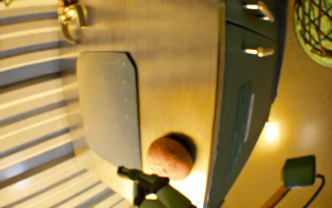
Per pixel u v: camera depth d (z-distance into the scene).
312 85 0.817
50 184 0.516
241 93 0.312
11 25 0.336
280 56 0.900
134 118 0.321
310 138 0.874
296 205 0.974
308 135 0.880
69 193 0.583
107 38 0.323
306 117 0.874
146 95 0.297
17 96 0.388
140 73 0.294
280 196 0.105
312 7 0.580
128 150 0.357
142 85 0.297
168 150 0.261
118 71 0.317
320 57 0.612
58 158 0.536
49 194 0.505
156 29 0.255
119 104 0.336
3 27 0.317
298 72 0.855
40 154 0.483
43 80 0.453
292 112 0.925
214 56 0.216
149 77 0.285
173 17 0.234
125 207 0.857
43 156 0.492
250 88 0.365
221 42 0.212
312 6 0.578
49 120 0.498
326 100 0.775
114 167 0.421
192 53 0.232
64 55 0.449
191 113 0.256
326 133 0.801
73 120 0.500
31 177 0.438
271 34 0.578
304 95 0.860
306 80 0.834
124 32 0.294
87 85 0.392
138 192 0.177
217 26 0.204
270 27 0.546
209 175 0.273
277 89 0.957
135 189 0.183
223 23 0.209
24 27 0.371
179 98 0.261
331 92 0.746
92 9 0.333
